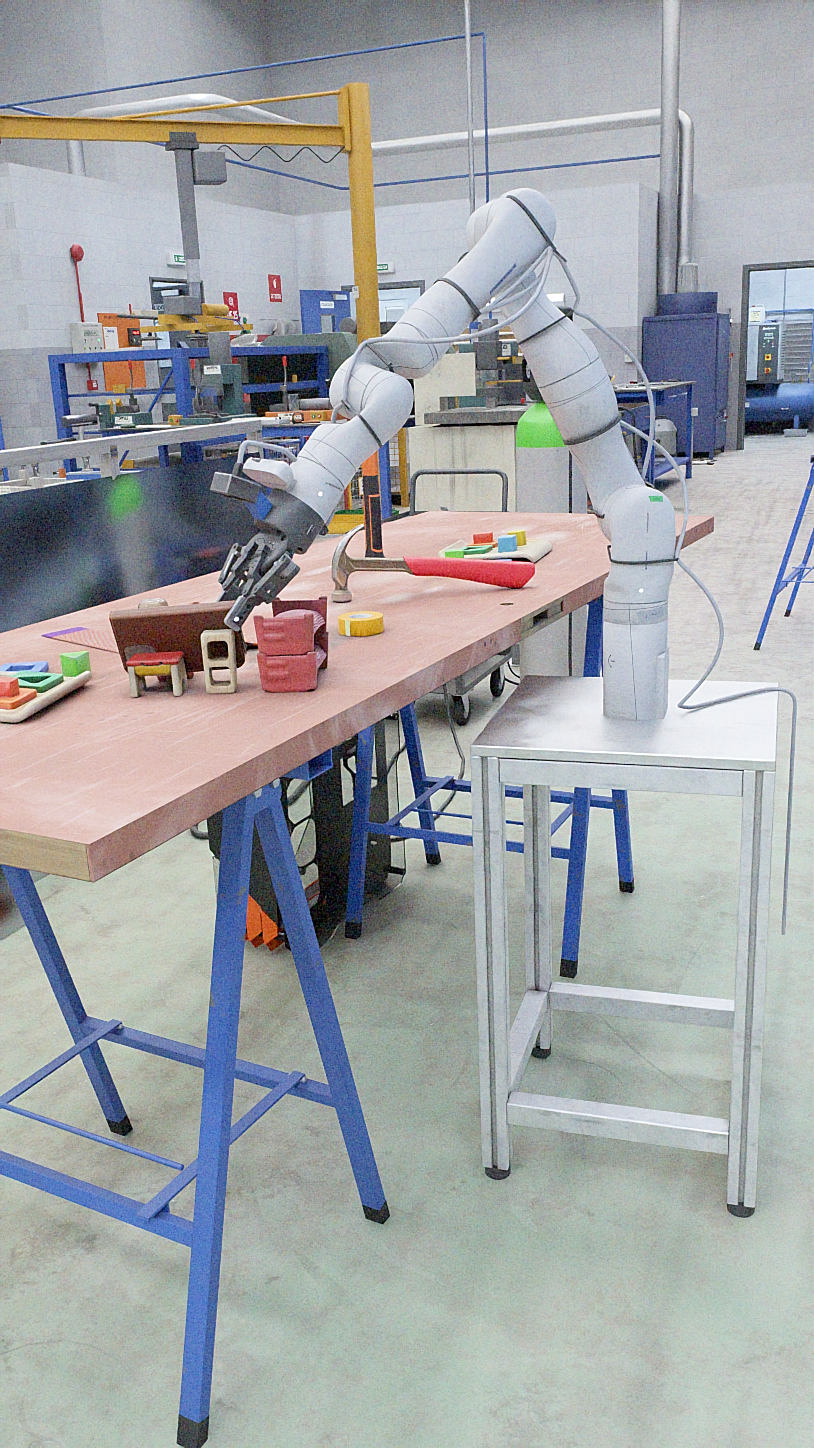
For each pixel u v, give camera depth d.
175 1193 1.497
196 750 1.255
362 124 9.406
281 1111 2.097
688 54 16.242
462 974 2.533
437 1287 1.684
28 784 1.174
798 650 5.055
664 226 13.847
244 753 1.238
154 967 2.623
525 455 3.923
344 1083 1.667
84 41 14.856
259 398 10.622
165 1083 2.195
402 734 4.171
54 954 1.859
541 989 2.174
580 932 2.692
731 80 16.138
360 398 1.480
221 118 17.275
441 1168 1.931
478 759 1.698
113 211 11.320
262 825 1.463
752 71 16.017
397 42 17.609
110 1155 2.000
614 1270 1.700
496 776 1.697
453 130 17.663
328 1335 1.610
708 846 3.122
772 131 16.127
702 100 16.335
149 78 15.654
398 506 10.631
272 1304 1.667
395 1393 1.515
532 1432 1.451
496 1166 1.895
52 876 3.124
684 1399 1.487
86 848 1.022
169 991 2.519
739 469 12.420
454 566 2.002
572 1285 1.676
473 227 1.599
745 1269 1.691
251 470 1.458
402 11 17.461
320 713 1.366
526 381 3.972
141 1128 2.068
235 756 1.230
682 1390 1.500
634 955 2.579
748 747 1.632
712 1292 1.653
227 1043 1.412
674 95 13.449
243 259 13.506
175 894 2.983
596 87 16.782
